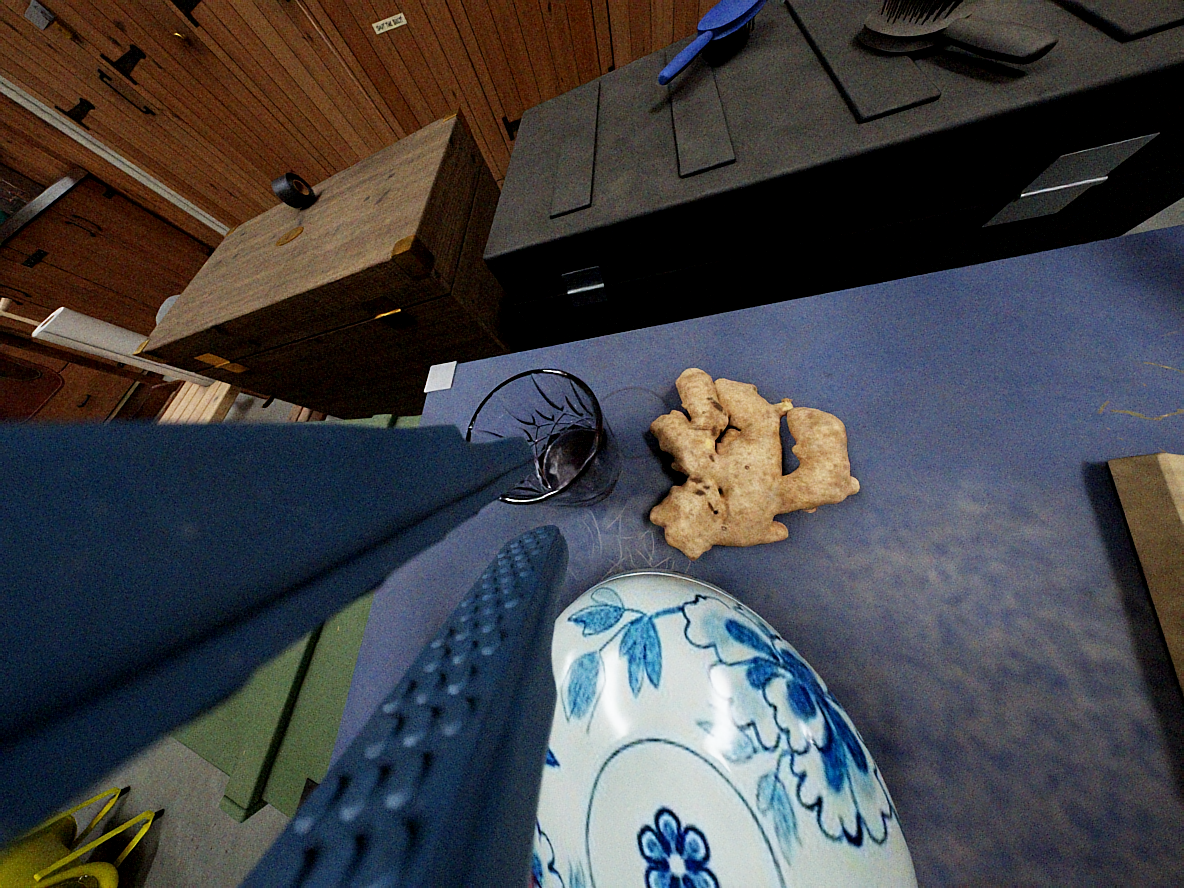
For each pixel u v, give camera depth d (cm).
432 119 134.5
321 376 74.3
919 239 36.0
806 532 16.2
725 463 16.2
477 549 22.1
